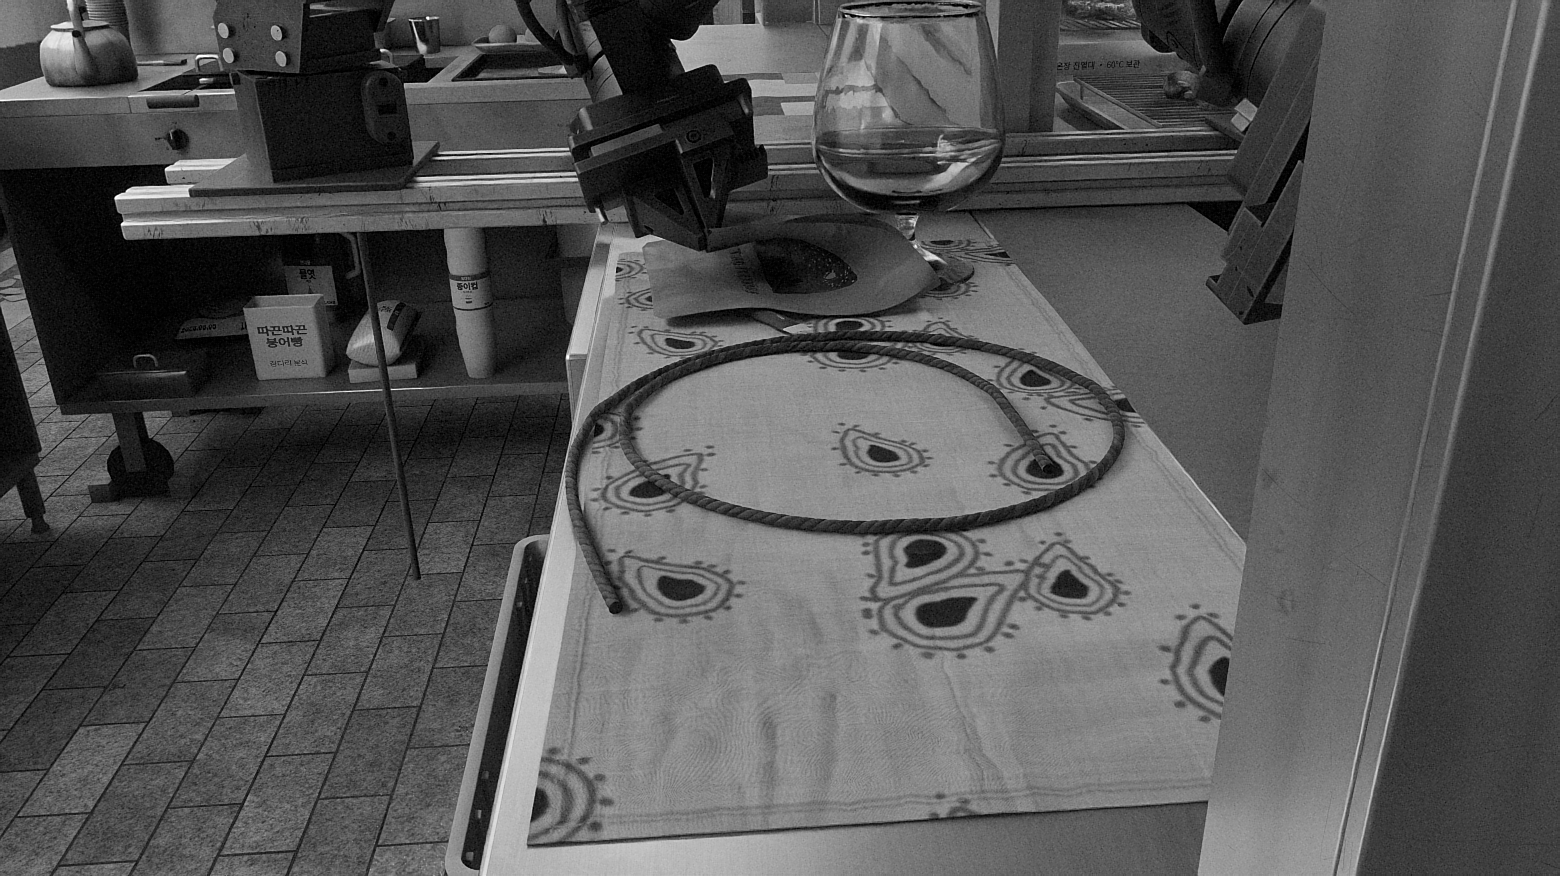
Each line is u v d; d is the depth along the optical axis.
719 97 0.702
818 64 1.548
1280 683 0.228
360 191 0.844
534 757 0.350
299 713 1.903
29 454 2.406
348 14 0.855
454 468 2.673
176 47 2.716
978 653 0.390
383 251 2.922
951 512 0.475
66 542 2.410
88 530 2.452
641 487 0.499
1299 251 0.213
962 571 0.435
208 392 2.487
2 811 1.716
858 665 0.386
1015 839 0.317
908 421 0.552
